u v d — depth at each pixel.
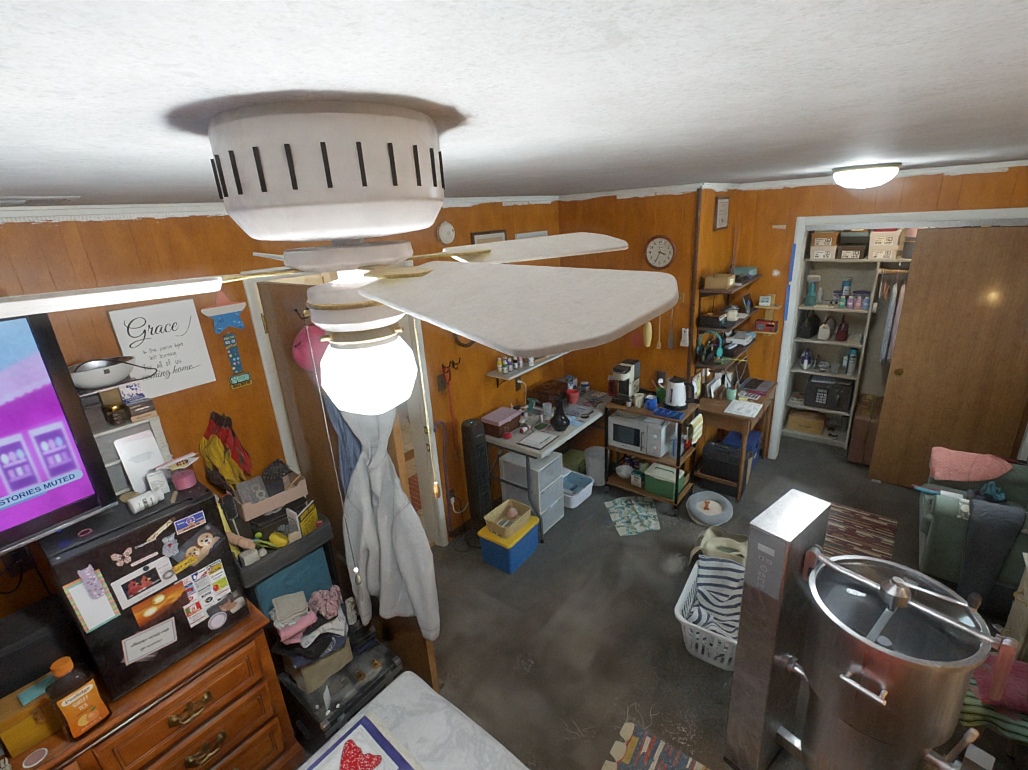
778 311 3.990
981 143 1.546
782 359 4.066
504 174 1.552
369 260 0.607
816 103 0.689
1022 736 1.665
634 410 3.607
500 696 2.368
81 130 0.563
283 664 2.237
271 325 2.212
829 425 4.745
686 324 3.562
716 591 2.753
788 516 1.680
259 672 1.912
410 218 0.595
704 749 2.081
